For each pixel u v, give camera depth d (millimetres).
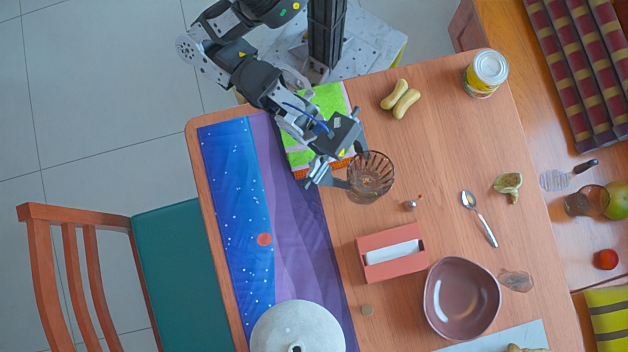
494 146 1337
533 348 1266
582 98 1598
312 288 1287
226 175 1323
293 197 1316
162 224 1602
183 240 1598
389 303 1284
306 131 1112
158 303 1571
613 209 1557
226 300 1283
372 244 1243
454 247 1302
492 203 1317
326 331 1031
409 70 1363
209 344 1552
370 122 1344
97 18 2174
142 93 2129
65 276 2028
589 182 1648
